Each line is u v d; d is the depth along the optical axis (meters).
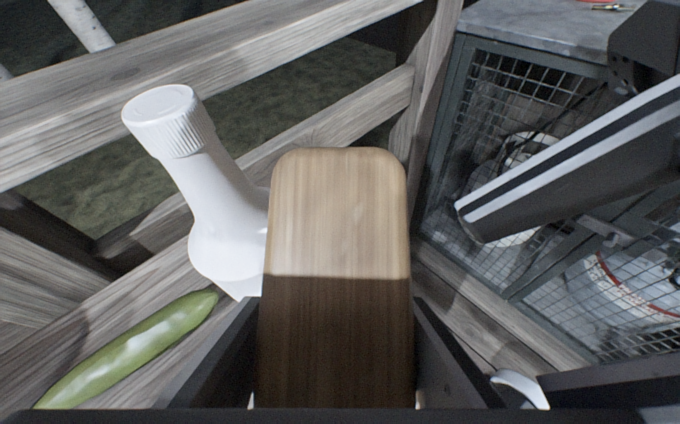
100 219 1.484
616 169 0.069
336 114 0.494
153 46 0.286
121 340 0.223
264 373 0.077
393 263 0.077
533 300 0.996
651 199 0.487
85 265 0.317
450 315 0.999
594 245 0.615
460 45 0.580
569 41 0.436
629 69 0.082
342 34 0.345
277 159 0.459
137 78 0.238
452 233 1.203
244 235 0.154
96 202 1.572
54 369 0.247
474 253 1.134
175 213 0.385
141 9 4.225
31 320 0.306
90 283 0.329
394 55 2.412
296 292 0.078
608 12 0.492
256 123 1.934
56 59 3.152
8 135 0.199
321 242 0.078
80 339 0.262
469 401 0.051
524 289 0.873
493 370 0.881
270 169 0.461
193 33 0.300
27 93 0.240
